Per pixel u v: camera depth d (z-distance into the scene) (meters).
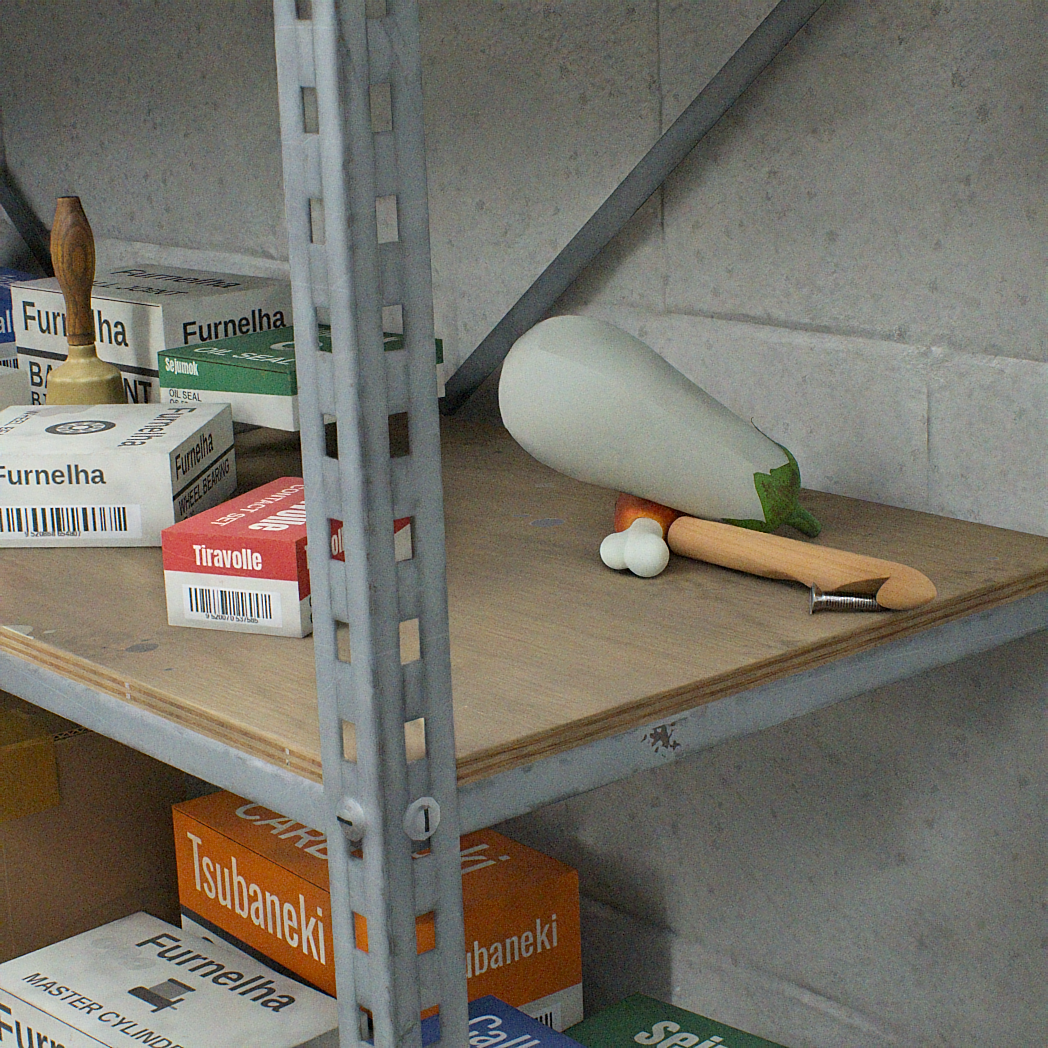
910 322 1.210
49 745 1.509
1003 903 1.236
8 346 1.569
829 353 1.256
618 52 1.341
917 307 1.205
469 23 1.438
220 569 1.021
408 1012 0.853
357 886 0.849
